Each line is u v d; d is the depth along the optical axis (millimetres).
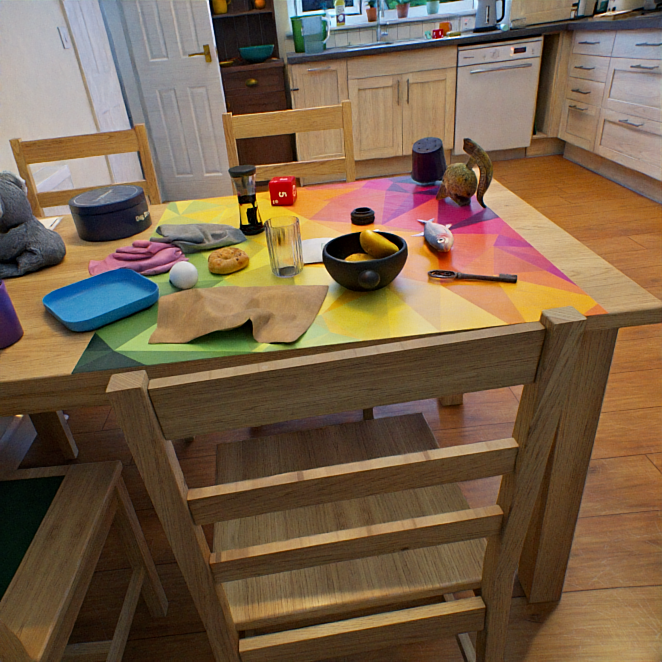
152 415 471
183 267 989
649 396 1771
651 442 1597
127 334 890
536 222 1137
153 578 1216
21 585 855
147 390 466
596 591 1227
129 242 1285
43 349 876
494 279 917
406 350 476
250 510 584
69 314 973
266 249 1161
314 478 566
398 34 4357
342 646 777
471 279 938
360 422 1104
